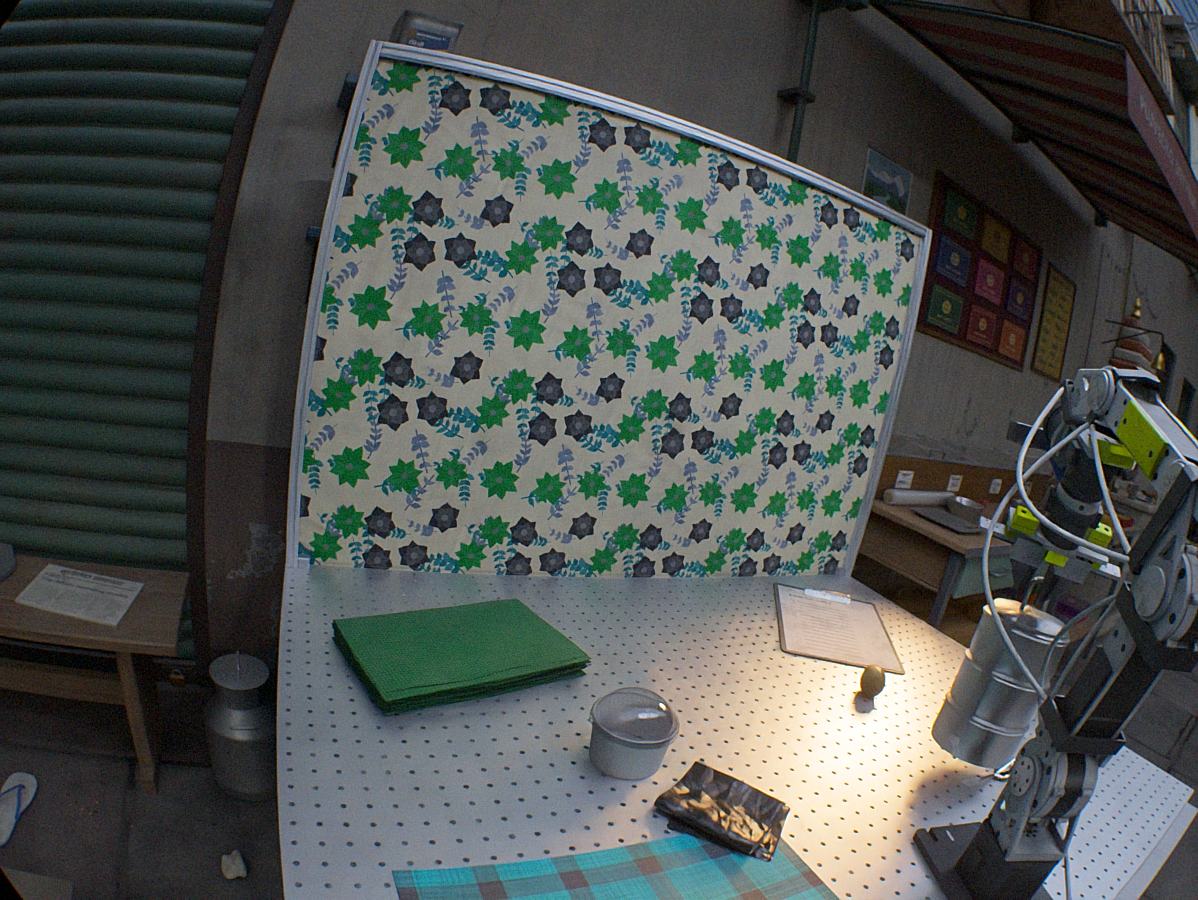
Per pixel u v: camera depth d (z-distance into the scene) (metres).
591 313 1.056
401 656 0.743
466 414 1.017
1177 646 0.359
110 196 1.128
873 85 2.010
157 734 1.205
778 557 1.367
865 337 1.310
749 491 1.285
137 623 1.055
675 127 1.003
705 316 1.142
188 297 1.307
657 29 1.602
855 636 1.116
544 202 0.974
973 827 0.586
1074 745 0.436
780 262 1.176
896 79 2.054
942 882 0.502
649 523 1.208
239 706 1.175
